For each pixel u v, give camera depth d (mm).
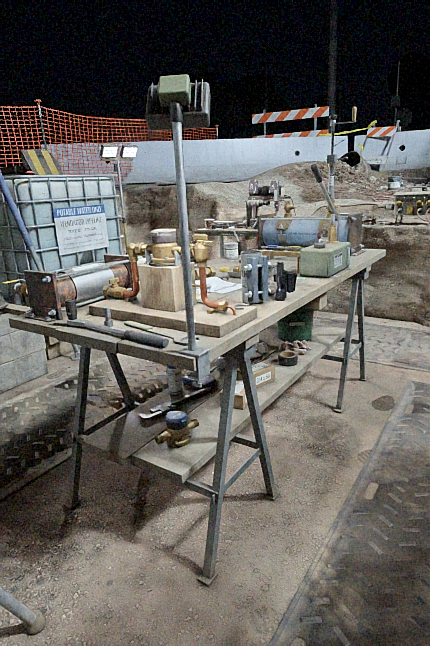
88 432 1921
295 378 2254
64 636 1337
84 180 3585
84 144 8096
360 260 2398
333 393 2772
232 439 1809
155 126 1043
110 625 1363
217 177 8600
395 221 3973
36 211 3289
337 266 2059
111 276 1755
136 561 1593
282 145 8910
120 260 1841
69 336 1418
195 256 1378
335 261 2026
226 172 8673
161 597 1448
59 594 1479
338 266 2073
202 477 2035
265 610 1387
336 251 2023
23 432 2482
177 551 1628
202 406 1969
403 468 2020
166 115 1018
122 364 3388
